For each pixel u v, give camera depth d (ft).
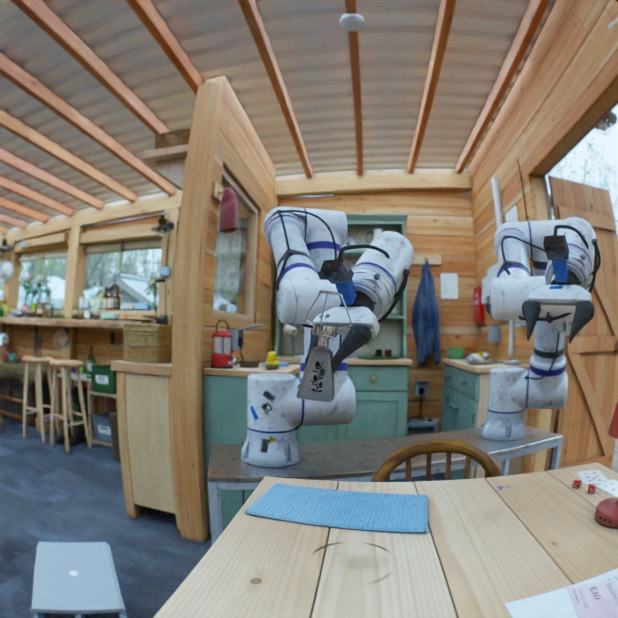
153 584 3.939
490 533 1.547
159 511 6.345
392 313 9.929
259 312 9.249
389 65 6.022
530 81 5.214
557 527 1.436
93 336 11.777
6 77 4.265
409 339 10.320
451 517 1.807
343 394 3.984
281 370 5.915
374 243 2.628
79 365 9.445
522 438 4.334
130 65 5.413
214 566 1.352
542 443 4.079
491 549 1.388
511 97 6.258
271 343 10.491
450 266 10.285
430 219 10.454
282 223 3.676
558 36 3.756
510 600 0.967
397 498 2.102
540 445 4.080
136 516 5.893
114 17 4.131
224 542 1.581
